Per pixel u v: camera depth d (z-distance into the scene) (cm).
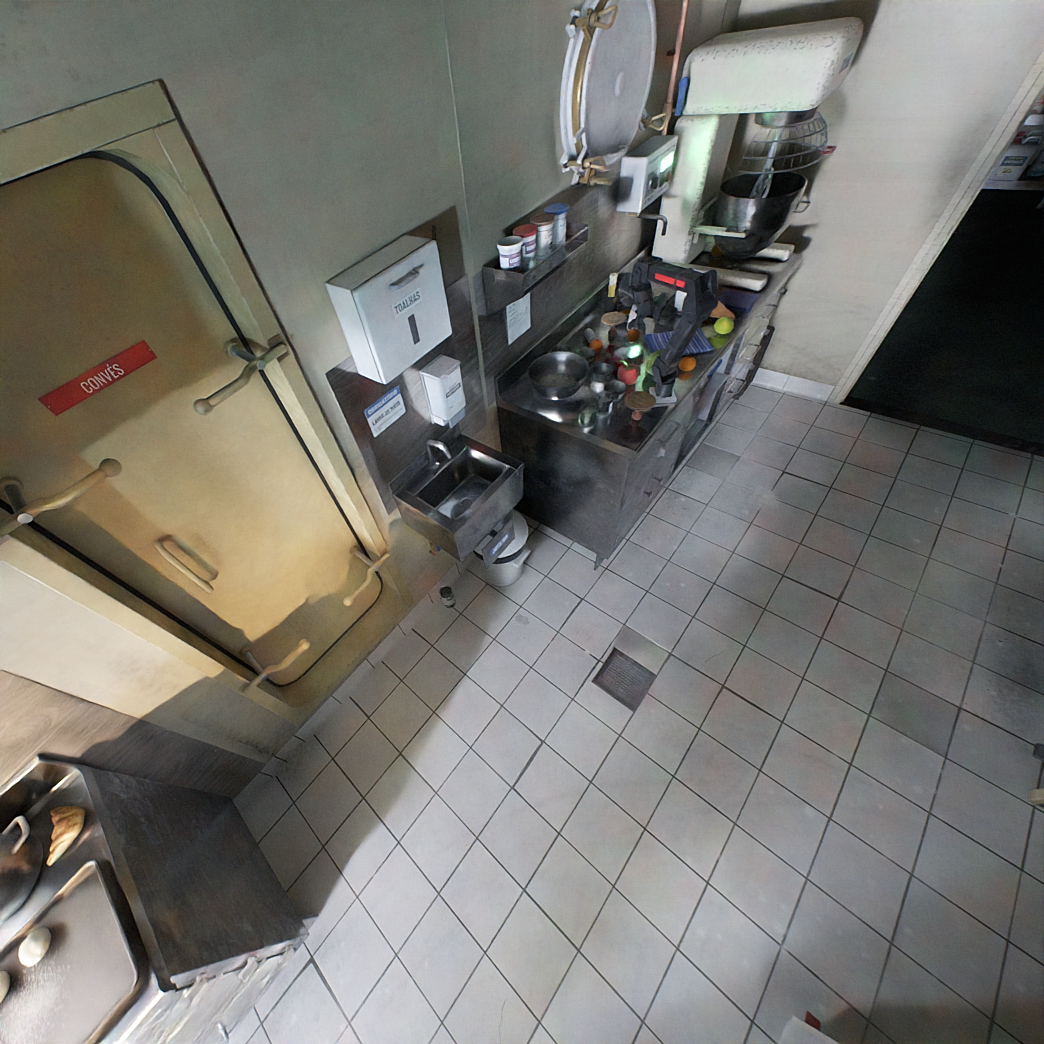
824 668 178.3
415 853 166.0
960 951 127.5
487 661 206.0
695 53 166.9
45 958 93.6
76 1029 85.7
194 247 95.6
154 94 72.1
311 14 83.2
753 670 182.7
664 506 240.5
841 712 168.2
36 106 64.6
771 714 172.1
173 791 146.2
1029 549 191.6
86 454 99.0
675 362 155.1
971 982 123.8
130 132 72.1
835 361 249.6
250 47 79.0
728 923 139.6
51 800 114.3
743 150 218.1
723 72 163.9
